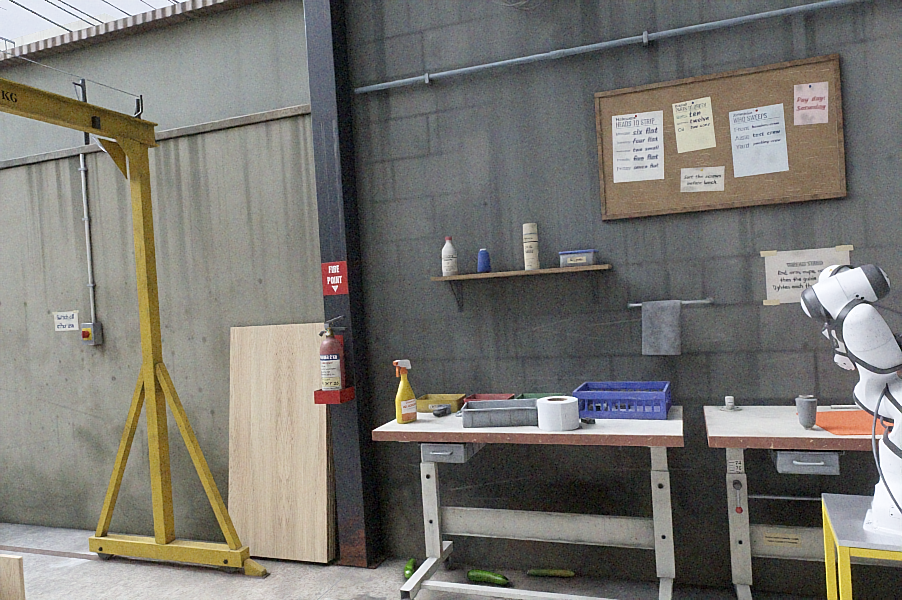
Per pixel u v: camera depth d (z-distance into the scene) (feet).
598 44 9.169
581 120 9.420
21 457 13.636
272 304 11.357
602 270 9.390
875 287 5.672
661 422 8.015
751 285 8.722
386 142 10.499
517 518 9.223
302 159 11.048
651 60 9.062
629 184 9.176
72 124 9.621
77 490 13.115
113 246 12.566
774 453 7.011
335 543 11.083
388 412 10.652
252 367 11.336
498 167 9.871
